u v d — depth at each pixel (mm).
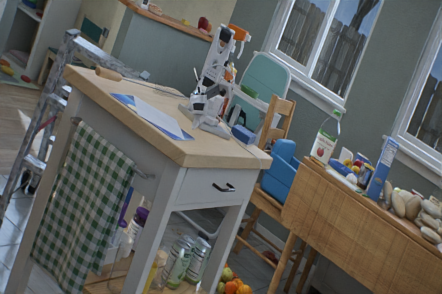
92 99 2140
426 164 5144
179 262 2486
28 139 3484
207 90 2256
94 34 6269
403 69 5271
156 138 2050
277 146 4632
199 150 2122
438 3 5180
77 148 2114
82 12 6409
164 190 2076
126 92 2280
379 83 5339
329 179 4250
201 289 2650
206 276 2661
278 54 5744
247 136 2552
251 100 4910
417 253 4010
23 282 2296
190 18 5977
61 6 6178
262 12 5722
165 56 5049
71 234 2124
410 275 4023
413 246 4020
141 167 2115
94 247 2078
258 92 5377
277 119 5208
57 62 3546
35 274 3319
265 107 4912
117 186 2057
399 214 4224
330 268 5042
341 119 5449
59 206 2137
